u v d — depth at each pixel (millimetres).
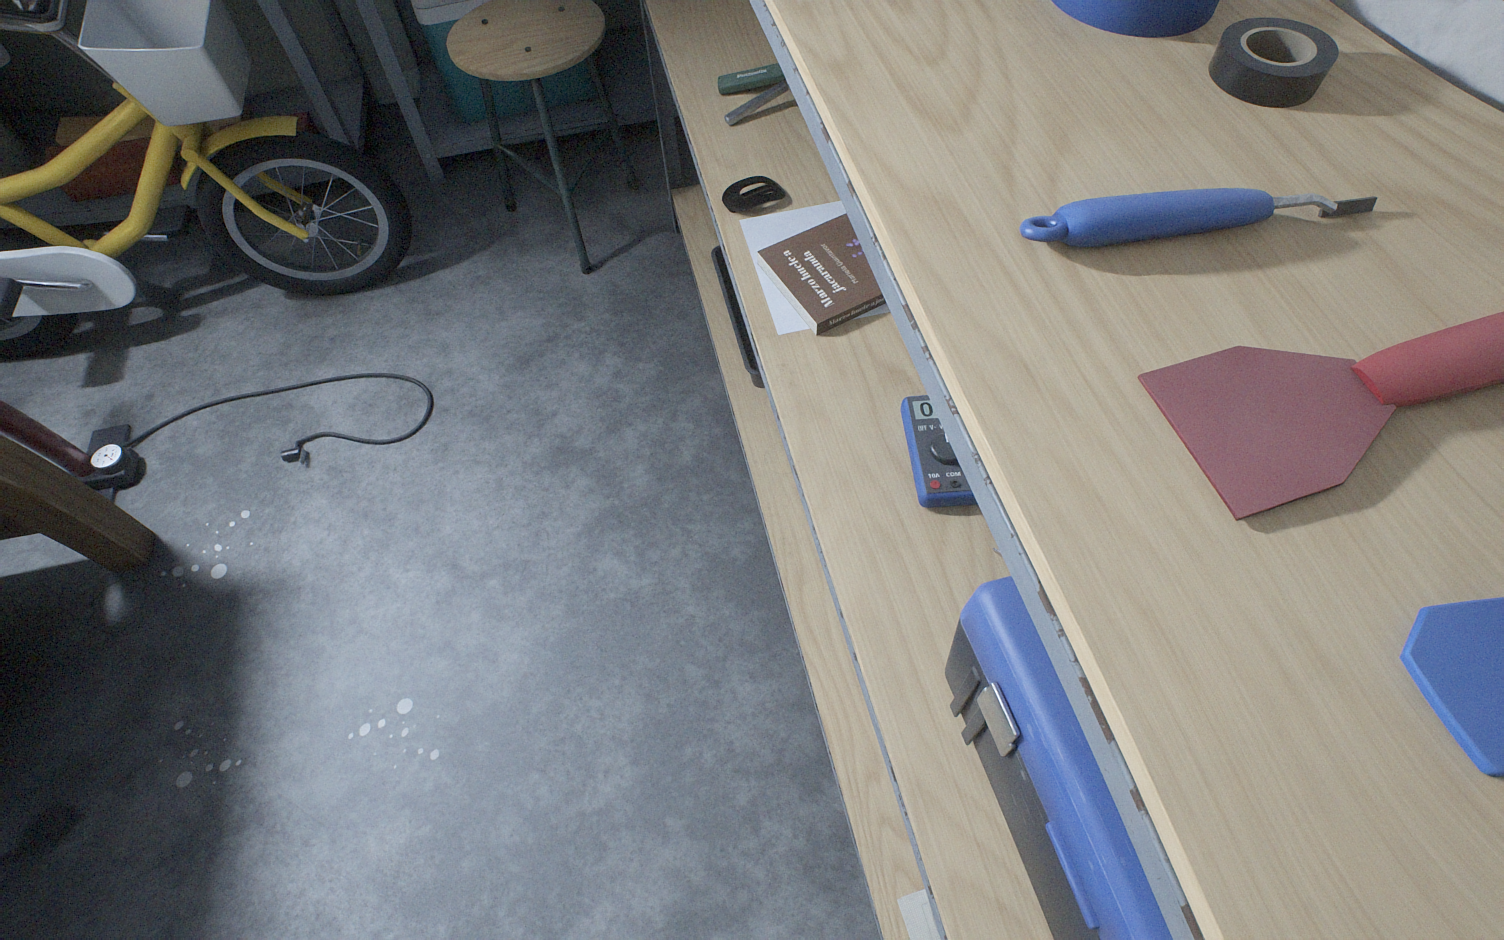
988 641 584
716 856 1153
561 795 1202
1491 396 341
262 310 1754
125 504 1494
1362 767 262
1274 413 332
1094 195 415
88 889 1150
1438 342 338
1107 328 366
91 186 1797
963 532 810
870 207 419
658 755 1229
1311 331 363
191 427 1588
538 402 1598
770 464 1388
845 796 1097
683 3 1361
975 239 400
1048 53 486
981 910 632
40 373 1674
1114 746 281
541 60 1431
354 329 1715
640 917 1113
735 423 1460
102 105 1998
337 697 1289
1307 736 268
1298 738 268
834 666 1193
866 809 1088
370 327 1717
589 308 1732
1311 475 316
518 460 1525
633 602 1364
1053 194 416
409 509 1473
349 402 1609
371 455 1539
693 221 1723
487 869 1150
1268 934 237
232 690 1297
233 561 1424
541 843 1167
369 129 2097
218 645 1339
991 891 639
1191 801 258
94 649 1340
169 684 1304
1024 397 347
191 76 1247
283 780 1220
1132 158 431
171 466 1538
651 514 1455
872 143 442
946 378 363
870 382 916
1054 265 389
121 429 1575
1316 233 398
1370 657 282
